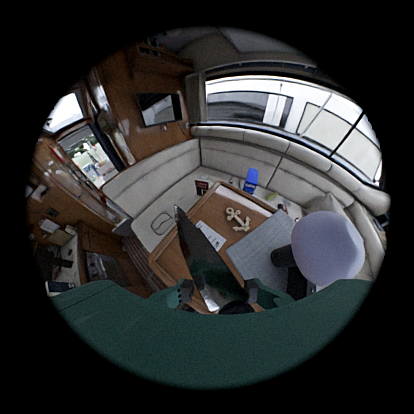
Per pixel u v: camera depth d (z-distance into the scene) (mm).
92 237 598
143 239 578
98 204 945
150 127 530
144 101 323
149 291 733
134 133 457
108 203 543
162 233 628
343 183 299
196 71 320
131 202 624
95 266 403
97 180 3162
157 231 637
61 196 297
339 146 224
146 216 706
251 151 728
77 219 497
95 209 768
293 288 160
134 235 1255
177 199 813
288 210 689
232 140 804
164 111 481
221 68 258
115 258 746
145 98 313
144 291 662
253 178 489
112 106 222
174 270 263
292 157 579
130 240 1194
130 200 610
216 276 67
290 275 201
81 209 528
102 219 810
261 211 406
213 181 974
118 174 502
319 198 538
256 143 645
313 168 483
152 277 885
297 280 163
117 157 1228
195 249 85
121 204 549
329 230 78
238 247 307
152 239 581
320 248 81
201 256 80
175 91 452
